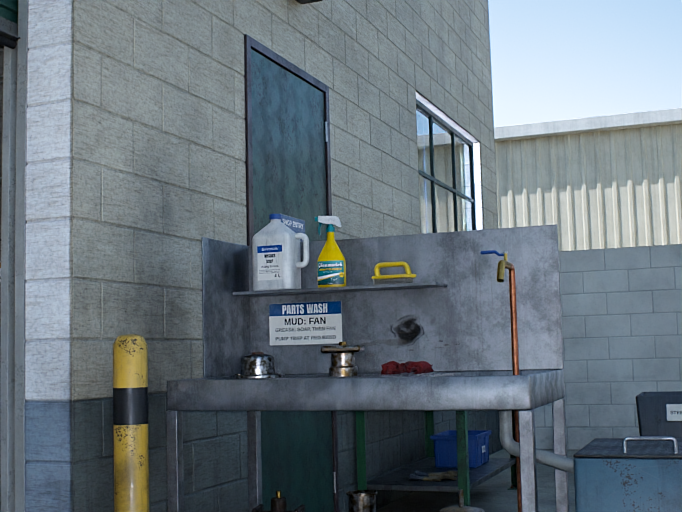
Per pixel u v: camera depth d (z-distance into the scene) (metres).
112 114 3.444
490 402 2.794
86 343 3.218
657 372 8.499
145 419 3.165
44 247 3.225
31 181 3.267
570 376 8.775
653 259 8.588
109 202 3.391
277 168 4.709
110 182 3.404
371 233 5.925
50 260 3.212
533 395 2.784
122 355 3.152
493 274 3.438
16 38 3.324
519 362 3.379
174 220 3.791
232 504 4.088
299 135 4.982
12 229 3.306
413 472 5.857
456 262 3.491
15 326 3.243
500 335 3.411
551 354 3.340
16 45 3.333
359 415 5.436
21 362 3.222
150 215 3.633
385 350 3.563
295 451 4.708
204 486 3.880
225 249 3.625
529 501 2.730
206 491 3.896
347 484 5.318
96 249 3.304
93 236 3.292
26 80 3.313
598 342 8.707
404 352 3.536
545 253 3.376
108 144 3.406
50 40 3.288
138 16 3.633
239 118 4.369
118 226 3.441
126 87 3.531
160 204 3.703
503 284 3.422
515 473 6.441
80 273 3.212
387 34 6.465
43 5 3.313
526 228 3.408
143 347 3.183
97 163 3.341
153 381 3.584
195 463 3.826
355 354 3.605
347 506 5.300
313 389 3.000
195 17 4.038
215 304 3.529
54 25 3.287
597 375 8.688
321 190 5.215
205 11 4.129
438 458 6.067
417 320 3.527
